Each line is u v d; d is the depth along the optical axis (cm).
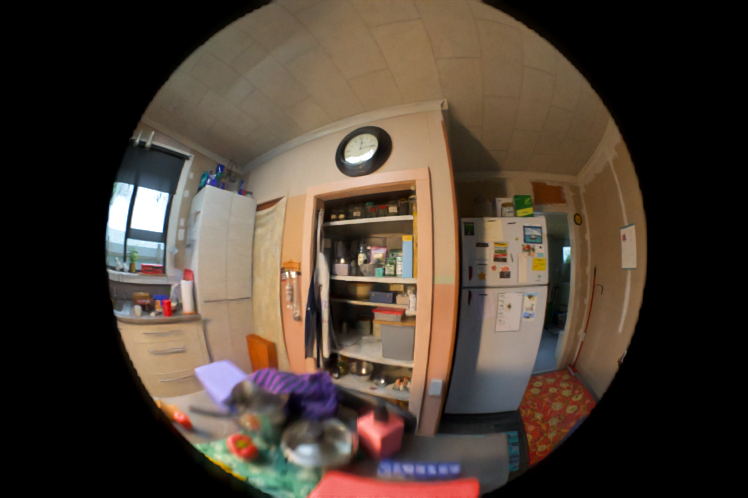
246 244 158.9
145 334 46.4
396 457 26.4
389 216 140.0
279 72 77.3
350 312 210.5
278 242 151.5
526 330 105.4
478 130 126.9
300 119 128.1
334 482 13.3
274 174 164.5
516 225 115.9
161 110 45.9
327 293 133.6
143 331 45.2
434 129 110.3
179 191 116.8
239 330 141.5
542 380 123.0
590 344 93.8
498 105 94.3
